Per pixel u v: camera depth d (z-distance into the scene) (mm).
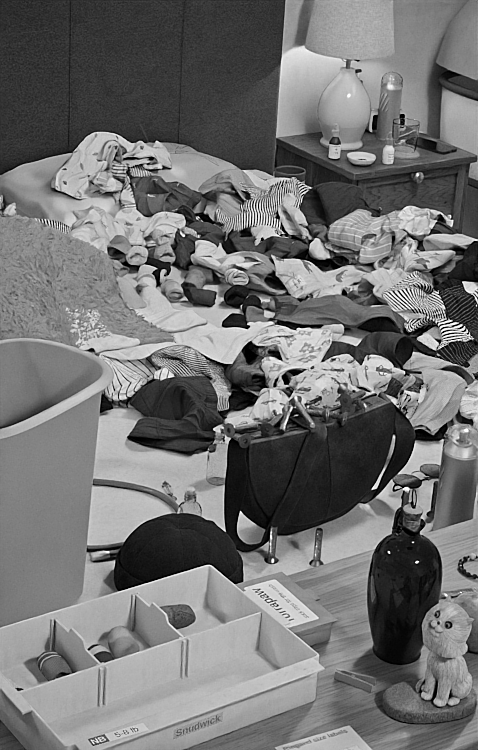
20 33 4110
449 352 3374
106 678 1959
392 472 2810
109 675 1967
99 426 3046
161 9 4315
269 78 4598
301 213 3942
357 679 2041
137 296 3592
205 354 3176
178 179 4115
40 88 4201
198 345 3212
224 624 2051
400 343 3254
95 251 3492
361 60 4895
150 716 1856
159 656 2004
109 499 2789
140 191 4000
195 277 3682
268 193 4068
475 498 2774
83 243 3462
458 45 4809
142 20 4295
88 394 2285
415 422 3076
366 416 2716
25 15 4099
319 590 2255
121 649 2046
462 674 1980
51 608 2406
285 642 2046
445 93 4914
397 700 1995
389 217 3788
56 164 4105
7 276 3193
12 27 4092
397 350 3265
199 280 3686
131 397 3157
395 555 2035
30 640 2038
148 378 3105
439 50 5053
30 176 4102
